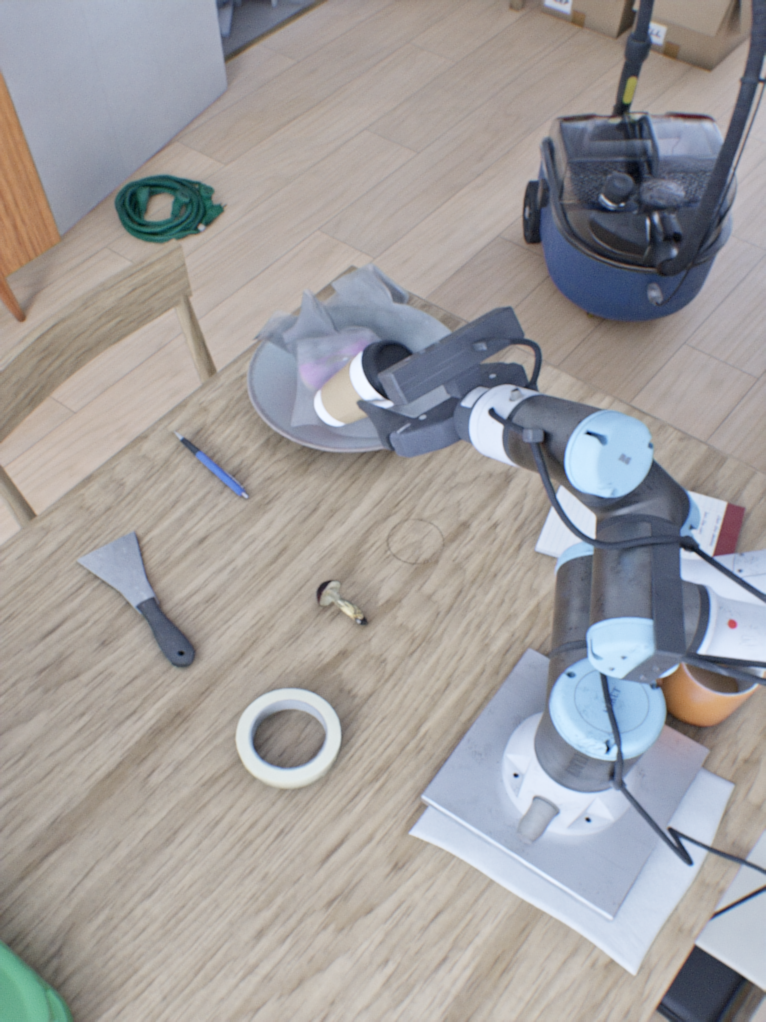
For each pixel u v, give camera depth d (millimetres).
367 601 1092
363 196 2642
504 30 3100
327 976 876
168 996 868
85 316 1318
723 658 648
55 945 892
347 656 1054
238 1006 863
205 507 1167
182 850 940
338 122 2832
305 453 1212
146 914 907
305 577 1111
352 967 880
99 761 990
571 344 2324
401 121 2832
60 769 986
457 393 794
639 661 672
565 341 2330
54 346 1302
